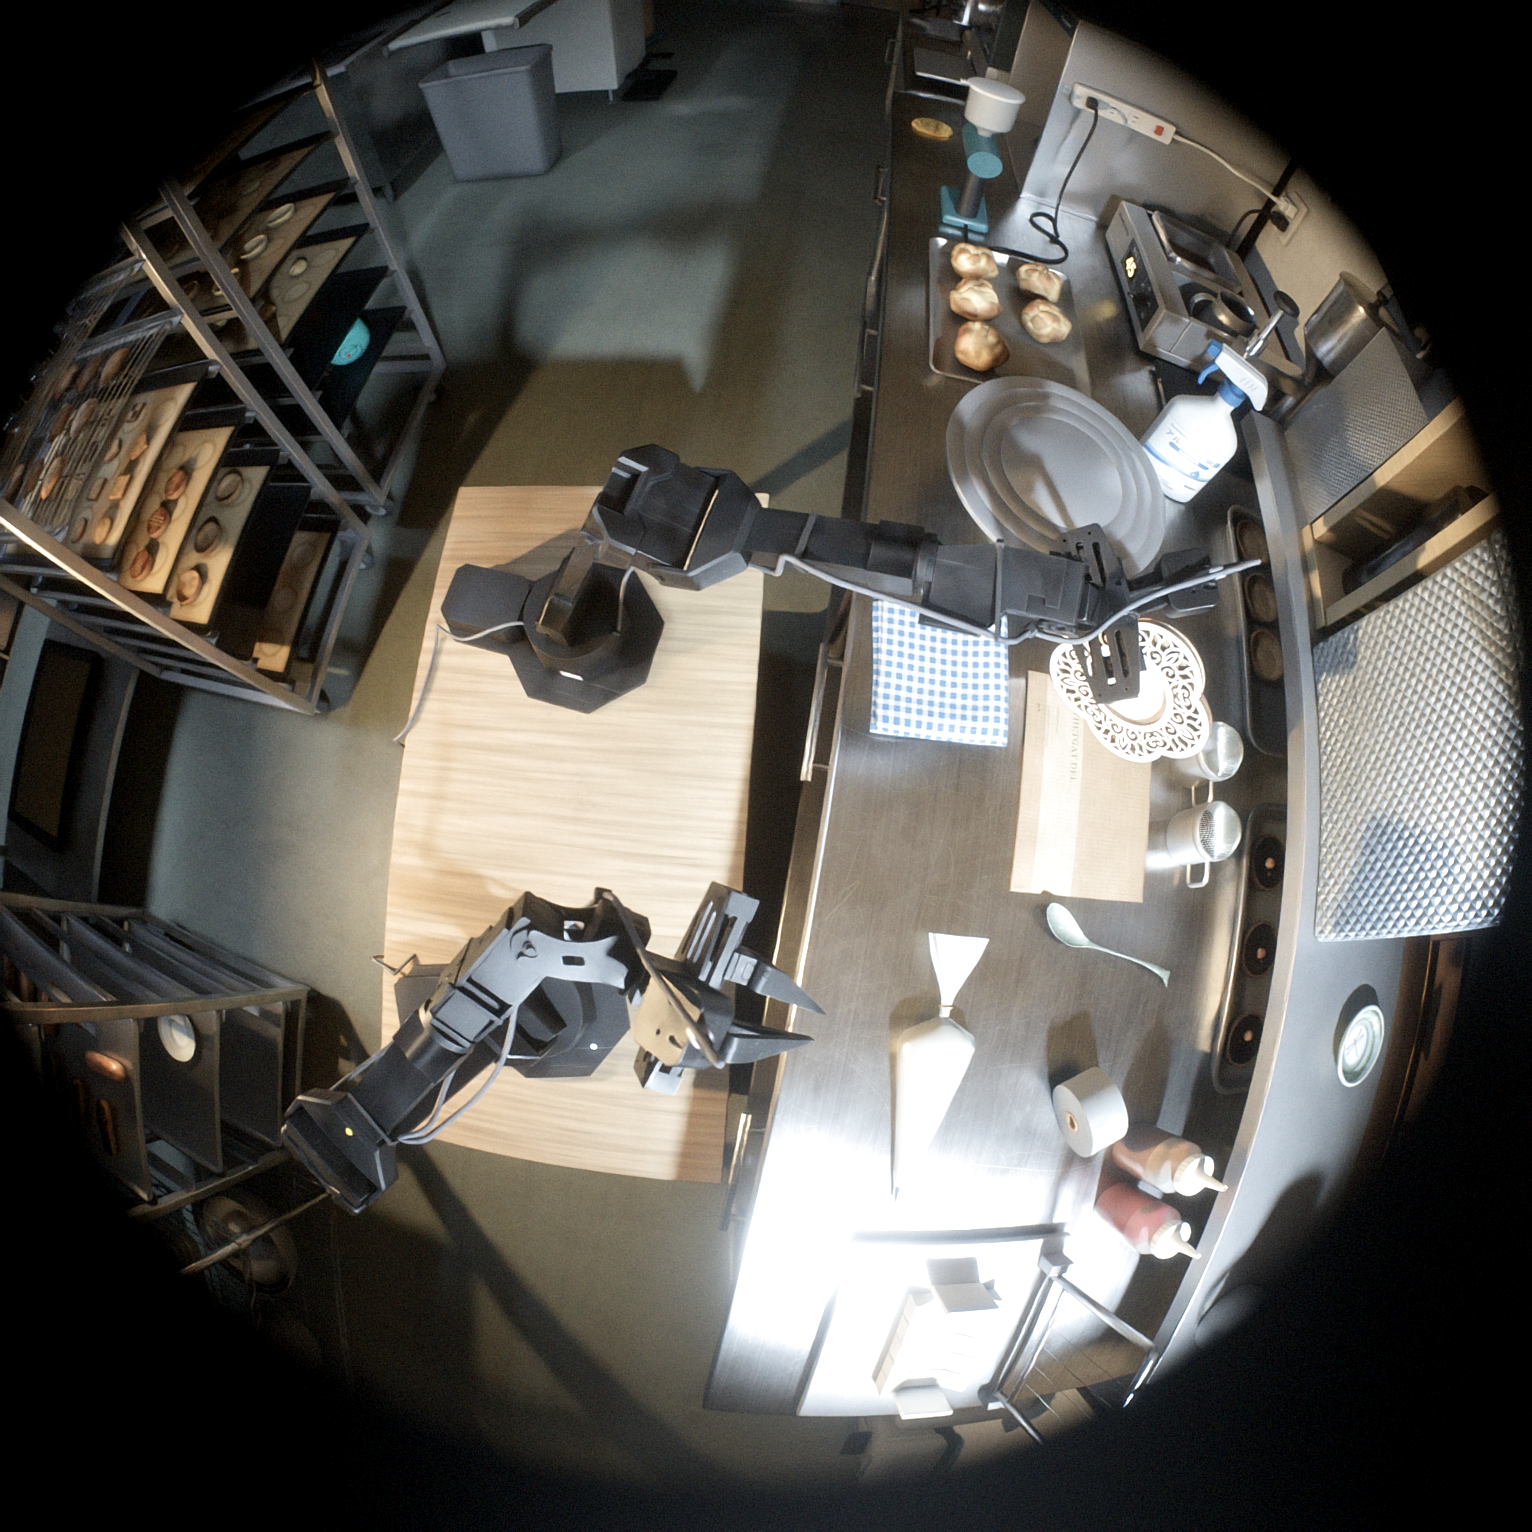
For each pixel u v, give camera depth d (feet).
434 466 5.857
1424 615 1.359
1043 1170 2.039
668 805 2.993
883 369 2.830
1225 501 2.735
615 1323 4.070
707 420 5.970
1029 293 2.931
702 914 1.592
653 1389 3.857
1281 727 2.459
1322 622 1.993
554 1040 2.327
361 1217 4.210
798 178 7.032
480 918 2.859
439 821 2.956
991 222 3.180
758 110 7.587
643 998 1.282
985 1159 2.060
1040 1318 1.843
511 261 6.582
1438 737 1.275
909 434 2.742
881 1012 2.204
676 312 6.323
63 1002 1.905
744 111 7.572
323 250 3.760
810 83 7.941
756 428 5.954
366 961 4.805
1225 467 2.789
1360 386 1.665
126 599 2.642
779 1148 2.082
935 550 1.607
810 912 2.293
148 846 4.934
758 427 5.957
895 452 2.717
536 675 3.092
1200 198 2.692
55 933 2.925
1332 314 1.786
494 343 6.235
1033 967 2.238
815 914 2.285
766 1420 3.752
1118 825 2.347
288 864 4.967
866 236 6.720
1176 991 2.201
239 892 4.886
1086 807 2.363
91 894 4.164
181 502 3.204
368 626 5.471
